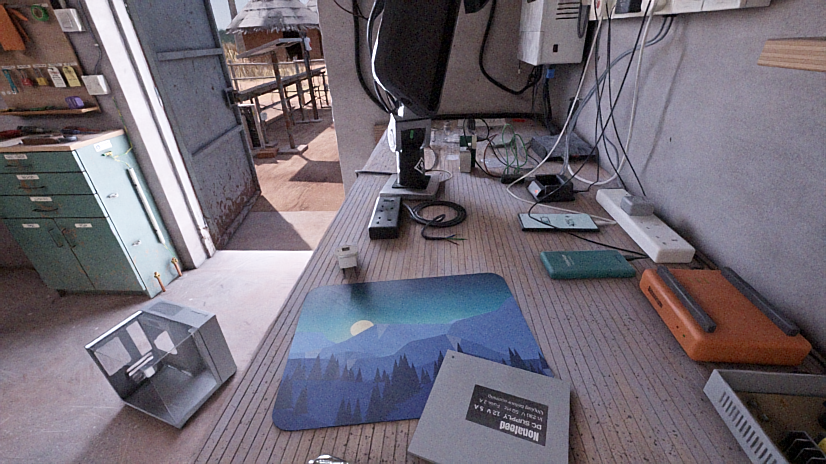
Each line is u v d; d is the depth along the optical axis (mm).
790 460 324
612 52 976
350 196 935
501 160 1133
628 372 425
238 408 408
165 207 2097
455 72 1616
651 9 684
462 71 1611
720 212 597
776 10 495
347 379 434
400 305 548
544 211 806
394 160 1185
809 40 234
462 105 1683
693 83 659
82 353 1711
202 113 2444
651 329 483
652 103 789
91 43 1683
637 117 850
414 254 675
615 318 504
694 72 657
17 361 1686
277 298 2006
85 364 1651
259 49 3778
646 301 532
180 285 2159
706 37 627
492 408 384
